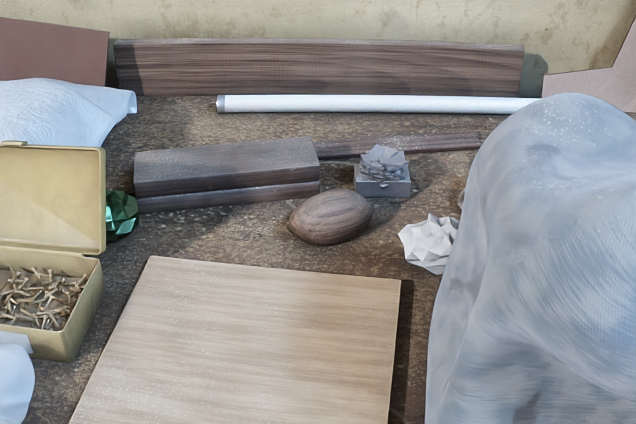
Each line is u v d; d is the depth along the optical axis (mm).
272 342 676
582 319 400
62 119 859
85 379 650
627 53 1044
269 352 666
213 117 1060
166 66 1089
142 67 1091
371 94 1103
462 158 965
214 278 751
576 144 528
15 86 882
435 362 606
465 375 500
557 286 410
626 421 503
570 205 429
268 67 1084
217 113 1070
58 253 731
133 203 815
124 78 1103
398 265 785
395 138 994
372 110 1058
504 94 1090
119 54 1080
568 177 481
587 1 1047
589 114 547
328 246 813
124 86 1111
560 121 543
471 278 595
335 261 792
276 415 605
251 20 1097
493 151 556
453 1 1063
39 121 824
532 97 1149
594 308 396
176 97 1115
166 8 1090
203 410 609
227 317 704
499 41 1096
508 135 554
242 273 757
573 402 508
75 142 866
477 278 581
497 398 500
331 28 1100
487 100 1051
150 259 776
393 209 870
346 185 912
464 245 618
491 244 479
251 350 668
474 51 1052
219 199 869
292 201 884
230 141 1002
